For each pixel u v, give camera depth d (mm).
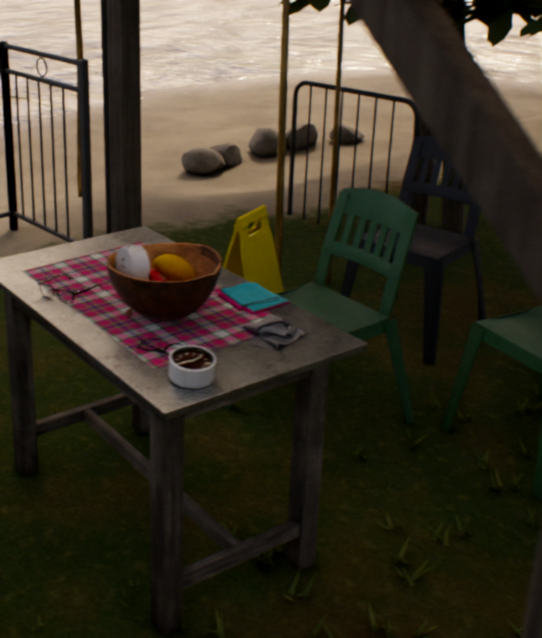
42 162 4895
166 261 2529
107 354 2343
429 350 3752
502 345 3045
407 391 3311
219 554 2478
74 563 2689
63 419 3140
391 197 3232
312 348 2357
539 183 876
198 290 2392
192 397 2141
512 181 881
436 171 4008
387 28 953
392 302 3178
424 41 922
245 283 2693
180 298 2382
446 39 925
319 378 2443
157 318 2455
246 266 3560
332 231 3412
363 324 3155
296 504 2592
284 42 3730
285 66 3762
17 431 3045
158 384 2199
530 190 869
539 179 879
